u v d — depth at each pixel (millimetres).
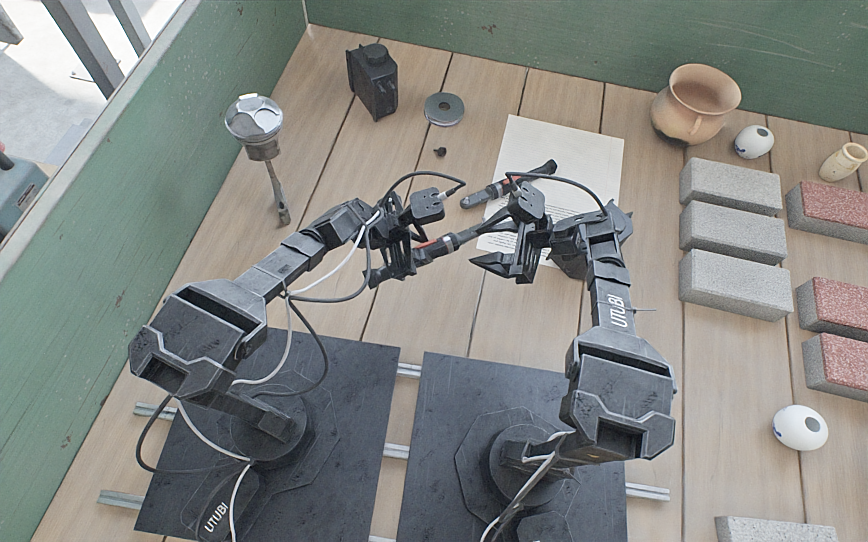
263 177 1163
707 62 1222
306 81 1309
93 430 895
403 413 927
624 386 476
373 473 852
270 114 857
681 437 924
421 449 872
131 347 477
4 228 998
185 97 945
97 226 800
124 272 893
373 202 1141
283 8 1250
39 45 2569
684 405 952
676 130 1157
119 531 824
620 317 558
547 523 777
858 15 1053
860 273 1097
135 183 865
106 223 819
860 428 942
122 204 845
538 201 708
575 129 1262
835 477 900
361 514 823
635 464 899
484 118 1270
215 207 1121
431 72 1340
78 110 2377
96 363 877
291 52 1357
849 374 927
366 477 849
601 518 832
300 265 604
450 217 1129
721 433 929
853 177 1222
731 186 1120
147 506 818
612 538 819
